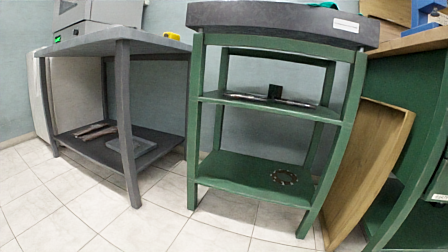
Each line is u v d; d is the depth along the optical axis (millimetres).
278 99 666
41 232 456
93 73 1303
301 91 950
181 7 1019
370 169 528
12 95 926
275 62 951
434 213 463
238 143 1172
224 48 842
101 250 496
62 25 736
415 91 366
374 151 533
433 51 272
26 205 542
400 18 583
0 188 549
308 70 903
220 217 777
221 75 888
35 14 912
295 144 1048
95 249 491
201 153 1284
